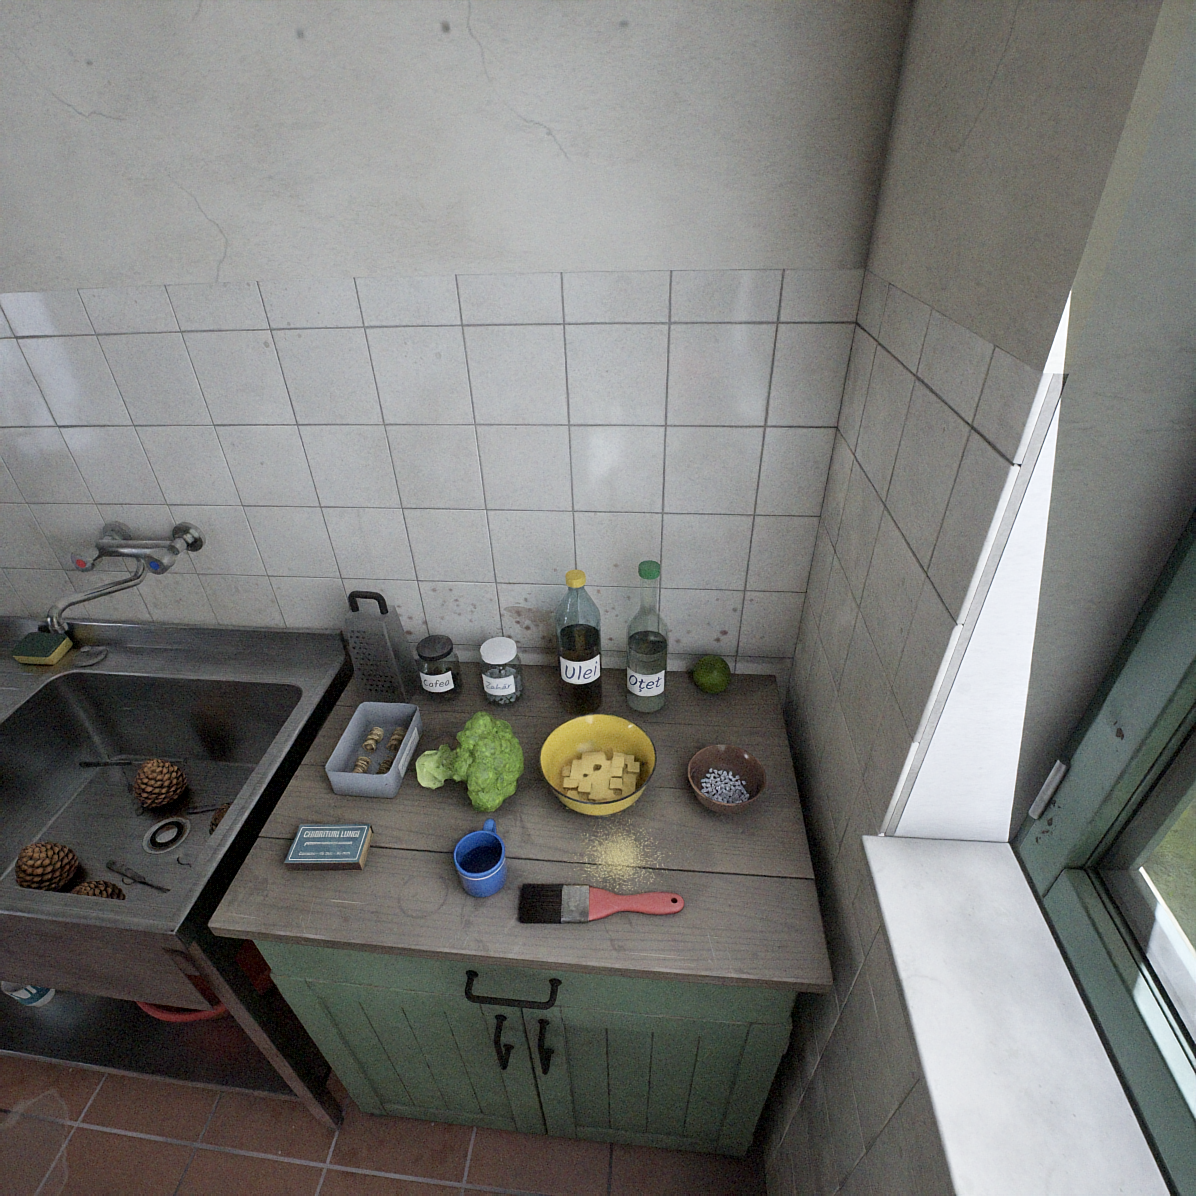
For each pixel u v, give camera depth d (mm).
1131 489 488
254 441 1097
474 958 843
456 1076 1170
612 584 1189
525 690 1248
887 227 775
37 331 1022
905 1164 622
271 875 935
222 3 762
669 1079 1077
